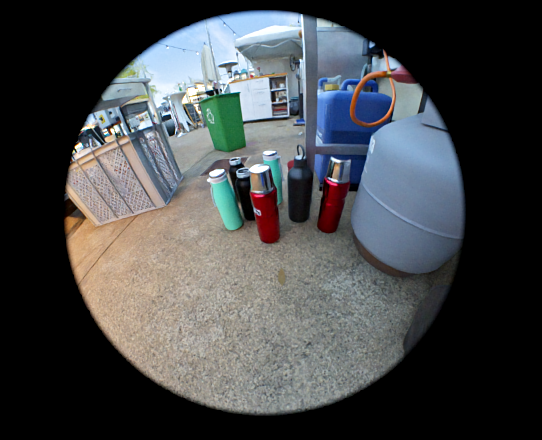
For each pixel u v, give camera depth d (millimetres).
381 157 235
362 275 345
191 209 677
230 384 206
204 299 351
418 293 271
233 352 253
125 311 320
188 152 1639
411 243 224
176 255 473
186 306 337
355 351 223
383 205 252
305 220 516
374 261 345
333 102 462
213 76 3449
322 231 473
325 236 464
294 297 334
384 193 245
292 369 220
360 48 670
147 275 416
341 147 446
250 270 406
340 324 270
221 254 460
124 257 483
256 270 404
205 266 430
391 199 233
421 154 165
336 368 207
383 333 233
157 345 259
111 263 462
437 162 148
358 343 233
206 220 601
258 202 362
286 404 173
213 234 533
